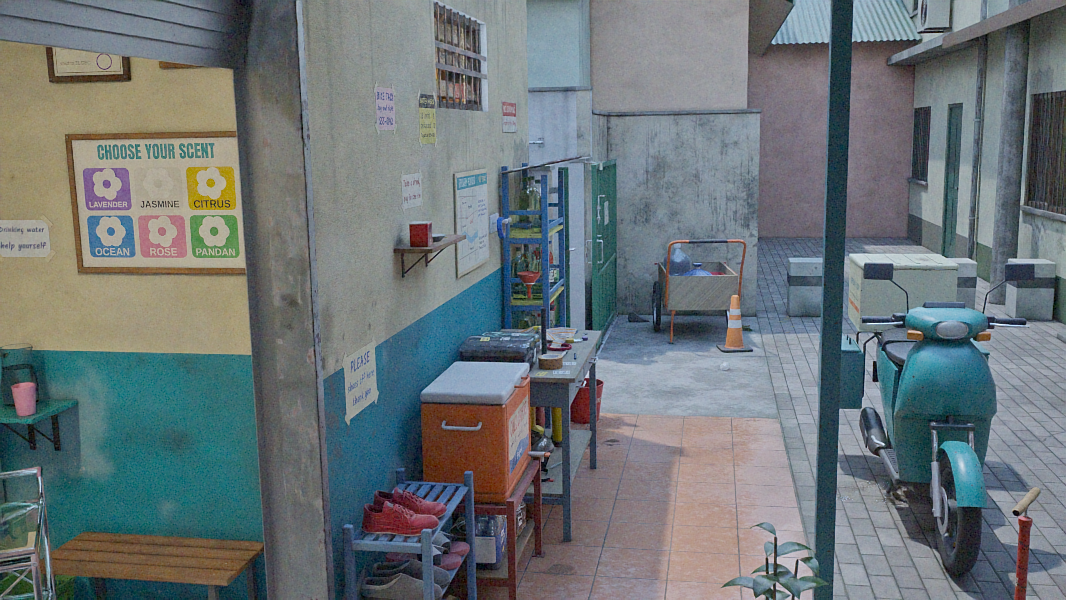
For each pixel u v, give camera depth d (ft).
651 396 22.986
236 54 9.427
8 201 11.455
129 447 11.721
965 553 12.889
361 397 11.115
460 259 15.247
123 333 11.483
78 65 10.994
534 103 28.261
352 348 10.827
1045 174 32.430
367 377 11.301
